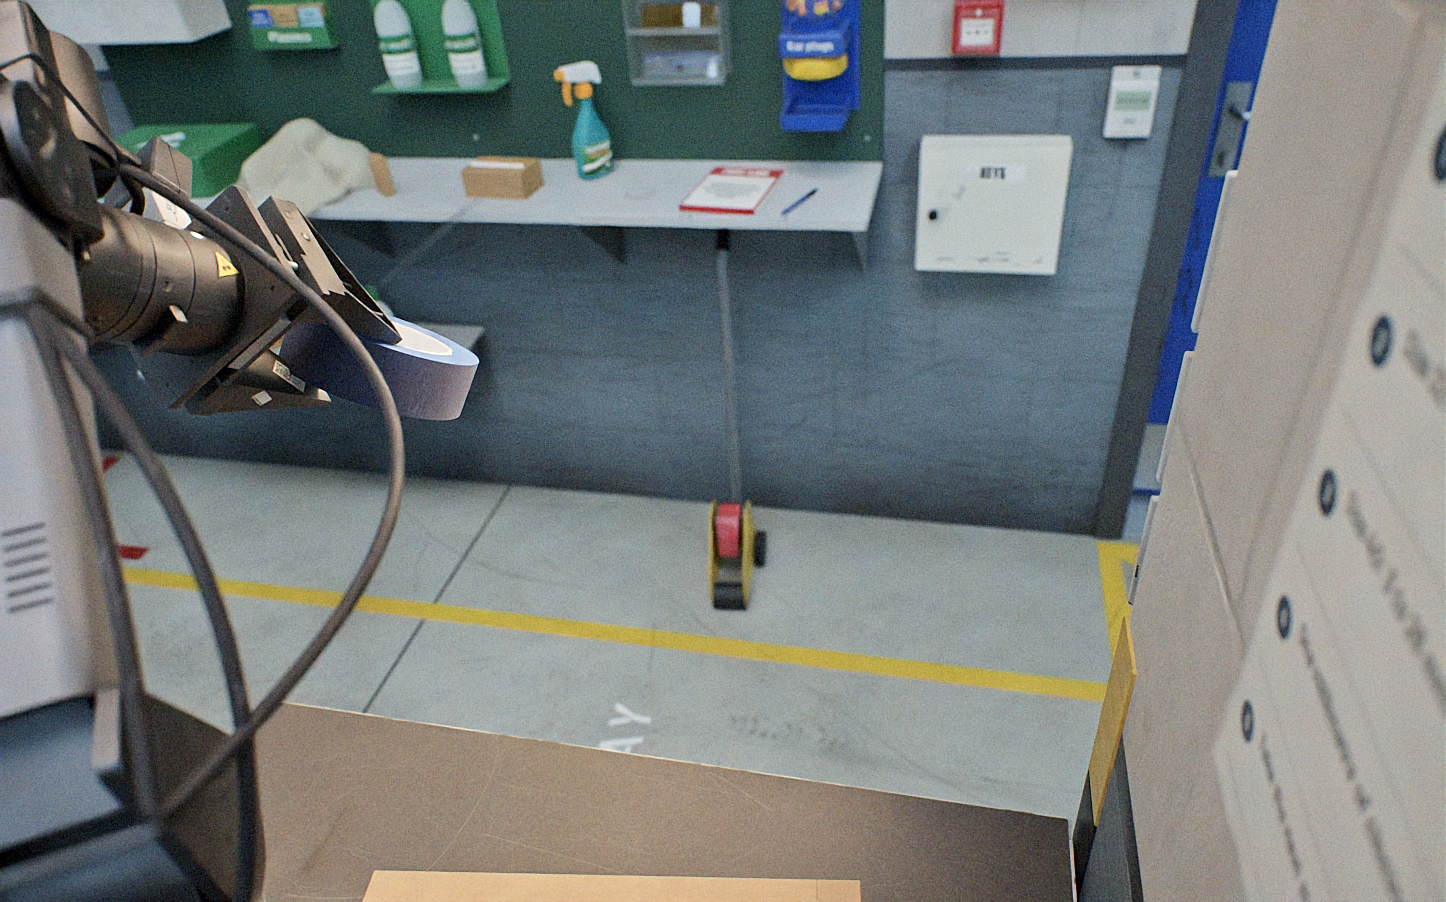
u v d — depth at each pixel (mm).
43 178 339
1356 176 293
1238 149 1975
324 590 2436
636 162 2064
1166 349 2259
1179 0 1695
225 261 482
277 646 2287
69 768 286
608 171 2006
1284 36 371
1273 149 374
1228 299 421
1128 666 562
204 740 340
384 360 574
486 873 691
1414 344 239
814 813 715
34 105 349
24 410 306
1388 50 277
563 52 1972
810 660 2137
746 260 2171
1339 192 306
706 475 2562
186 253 459
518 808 736
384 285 2432
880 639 2174
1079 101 1826
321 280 502
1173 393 2320
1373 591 251
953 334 2165
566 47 1965
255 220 492
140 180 428
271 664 2241
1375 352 260
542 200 1919
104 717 277
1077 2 1731
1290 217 349
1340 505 276
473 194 1953
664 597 2331
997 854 679
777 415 2399
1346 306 294
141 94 2247
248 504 2755
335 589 2436
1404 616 234
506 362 2489
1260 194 386
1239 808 343
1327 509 285
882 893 662
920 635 2175
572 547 2505
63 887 308
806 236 2106
